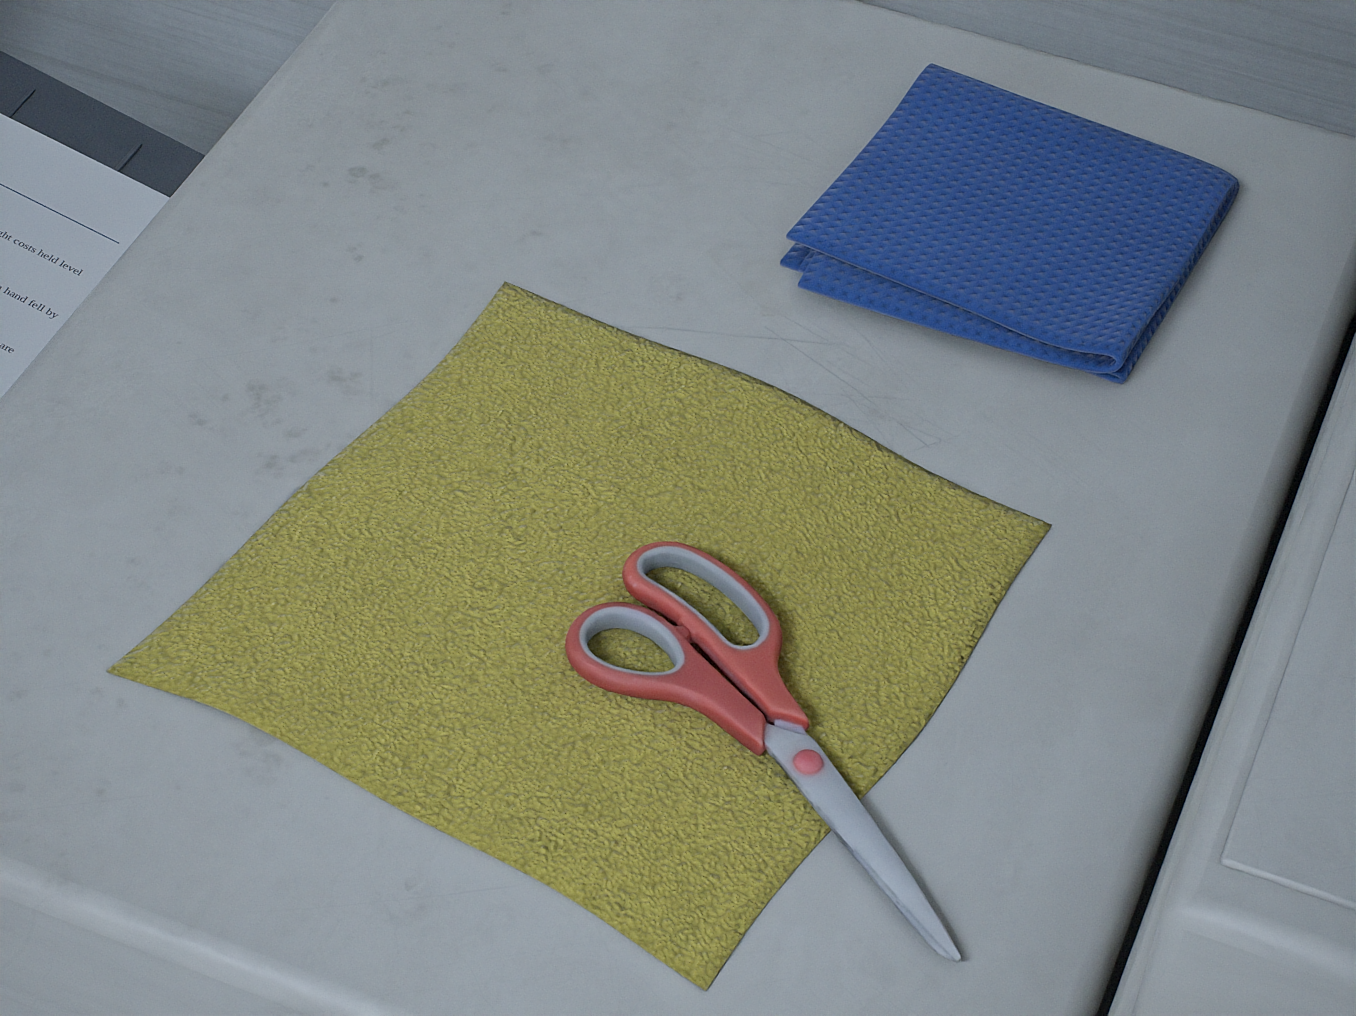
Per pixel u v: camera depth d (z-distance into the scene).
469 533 1.095
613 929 0.970
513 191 1.239
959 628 1.069
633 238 1.220
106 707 1.030
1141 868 1.000
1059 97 1.298
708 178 1.250
